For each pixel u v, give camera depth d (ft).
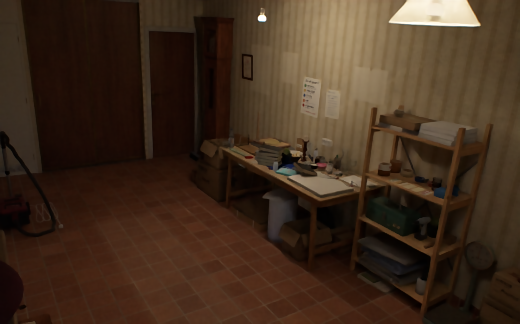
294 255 13.115
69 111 19.368
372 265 11.894
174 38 21.073
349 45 13.278
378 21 12.201
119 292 11.117
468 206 10.364
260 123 18.255
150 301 10.818
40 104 18.521
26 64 17.828
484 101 9.927
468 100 10.253
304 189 12.106
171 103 22.016
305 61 15.173
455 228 11.025
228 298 11.090
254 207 15.898
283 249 13.635
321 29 14.247
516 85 9.282
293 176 12.848
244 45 18.474
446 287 11.256
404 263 10.894
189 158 22.623
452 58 10.451
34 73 18.141
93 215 15.445
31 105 18.392
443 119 10.886
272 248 13.735
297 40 15.388
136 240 13.820
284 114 16.689
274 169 13.515
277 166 13.495
